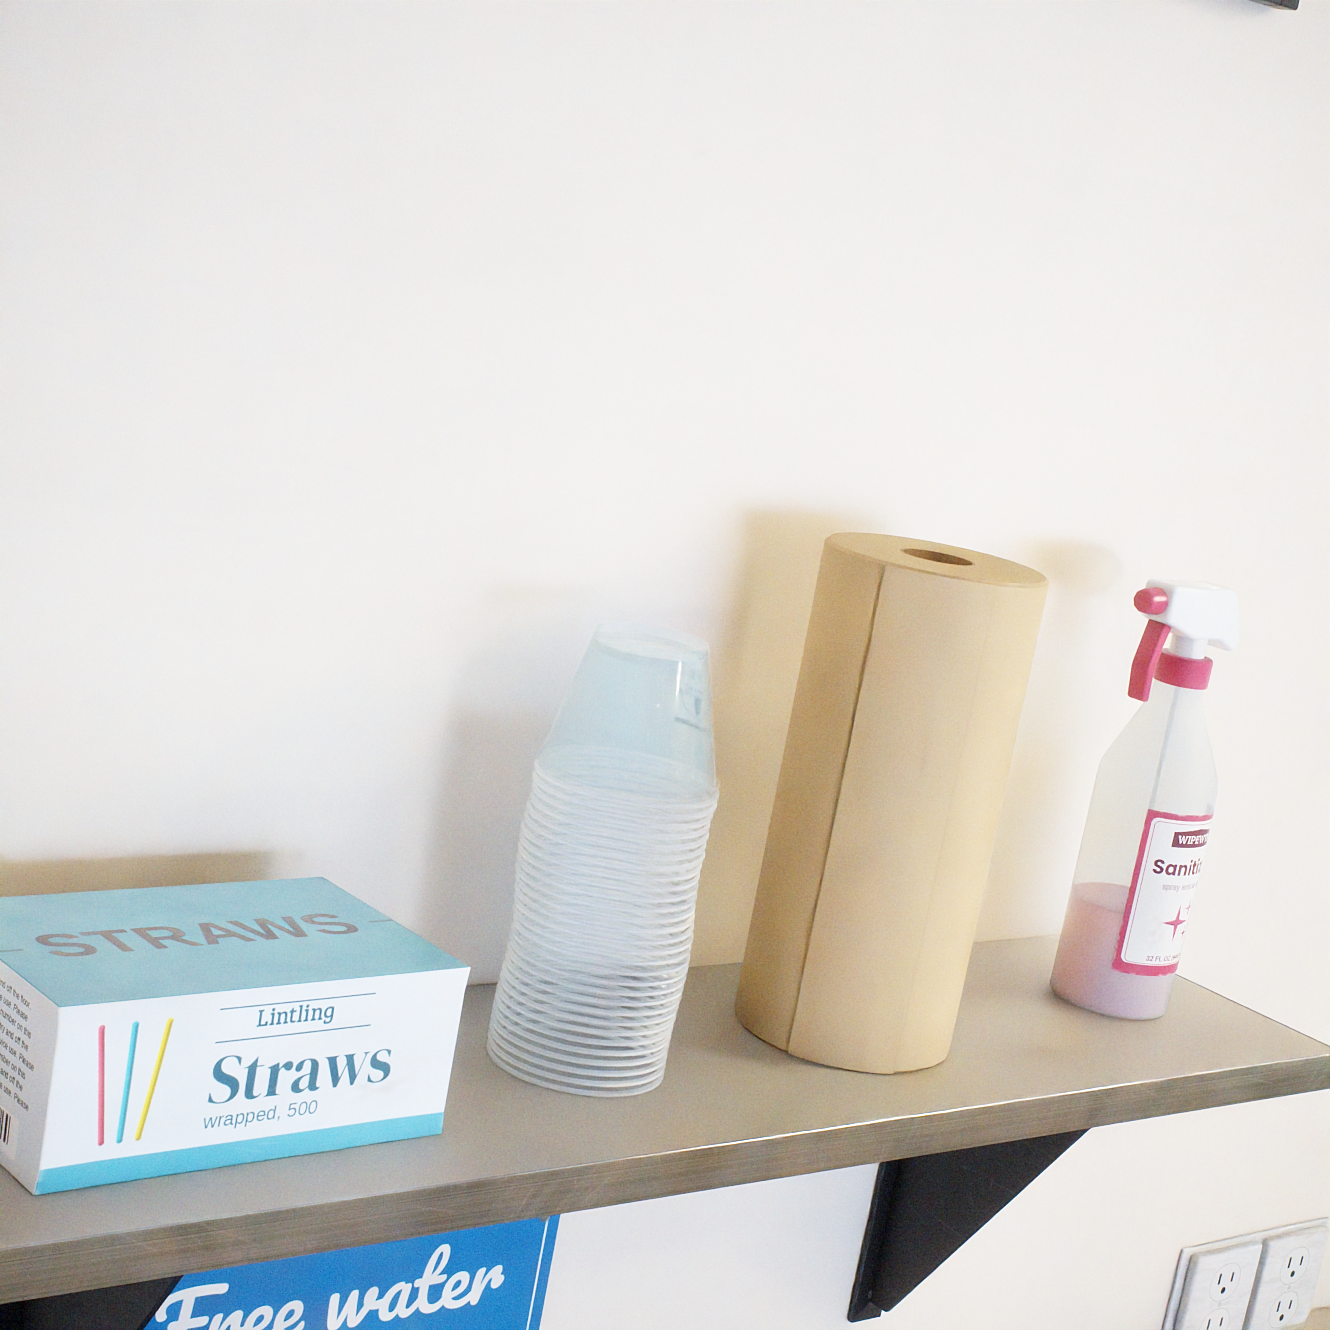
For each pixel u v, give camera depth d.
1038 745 1.614
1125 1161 1.800
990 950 1.612
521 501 1.305
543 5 1.230
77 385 1.133
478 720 1.327
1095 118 1.488
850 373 1.423
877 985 1.333
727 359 1.364
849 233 1.394
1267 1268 1.933
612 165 1.282
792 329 1.387
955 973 1.361
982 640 1.298
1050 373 1.525
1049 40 1.447
